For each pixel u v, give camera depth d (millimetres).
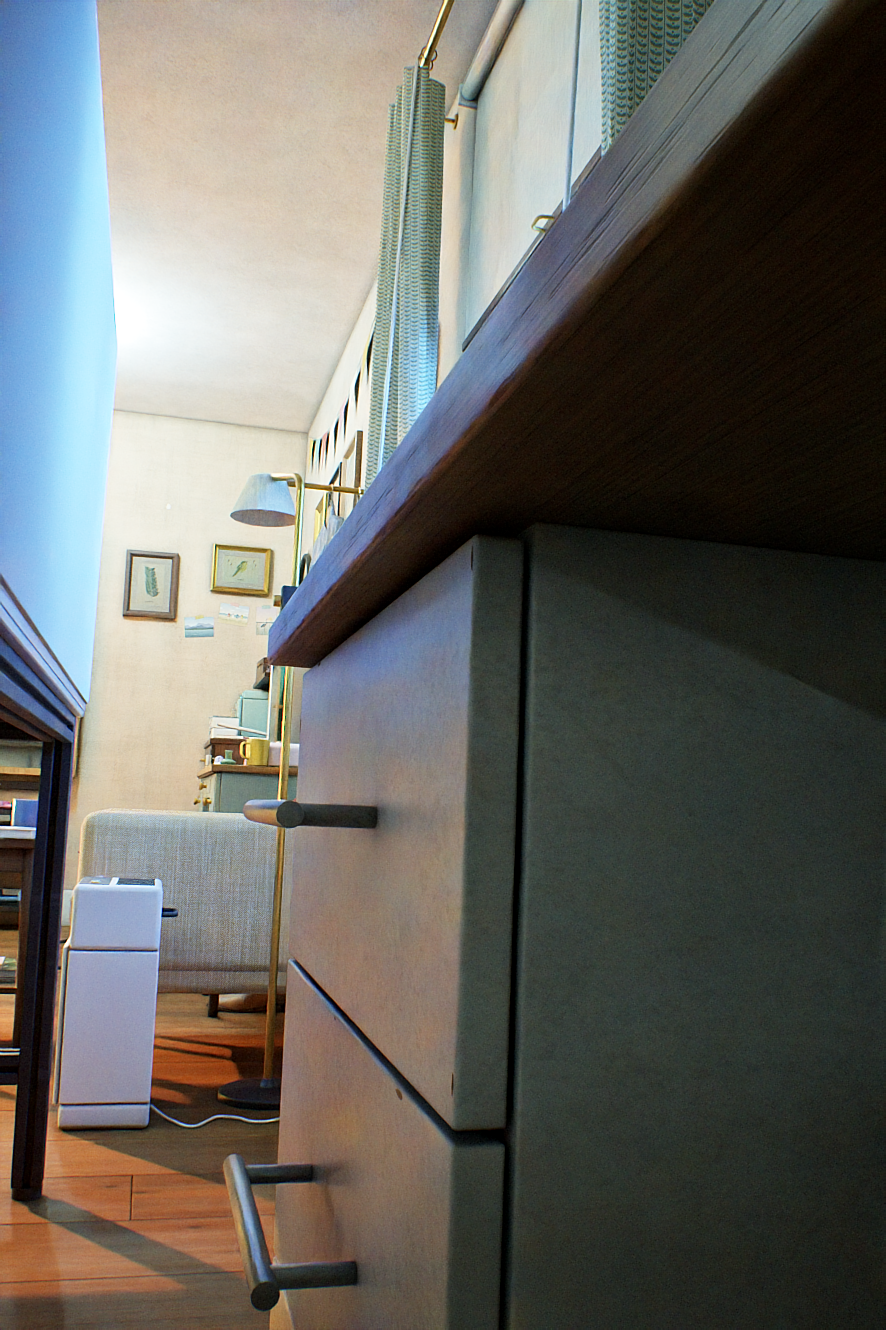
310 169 3411
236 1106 2246
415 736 378
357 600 462
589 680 325
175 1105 2237
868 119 133
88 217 1183
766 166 144
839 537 330
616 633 329
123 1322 1281
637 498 299
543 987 311
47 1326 1259
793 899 334
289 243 3875
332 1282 407
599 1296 305
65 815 1736
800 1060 329
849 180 146
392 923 392
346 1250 432
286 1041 643
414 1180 338
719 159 144
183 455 5689
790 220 157
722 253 167
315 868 578
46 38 766
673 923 323
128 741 5460
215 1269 1447
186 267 4077
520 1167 303
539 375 218
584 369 214
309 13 2718
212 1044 2826
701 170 147
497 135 2522
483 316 2482
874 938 340
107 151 3344
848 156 141
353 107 3093
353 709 500
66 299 1041
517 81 2396
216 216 3709
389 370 2589
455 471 282
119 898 2093
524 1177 303
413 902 364
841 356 202
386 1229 369
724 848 330
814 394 221
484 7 2675
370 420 2753
